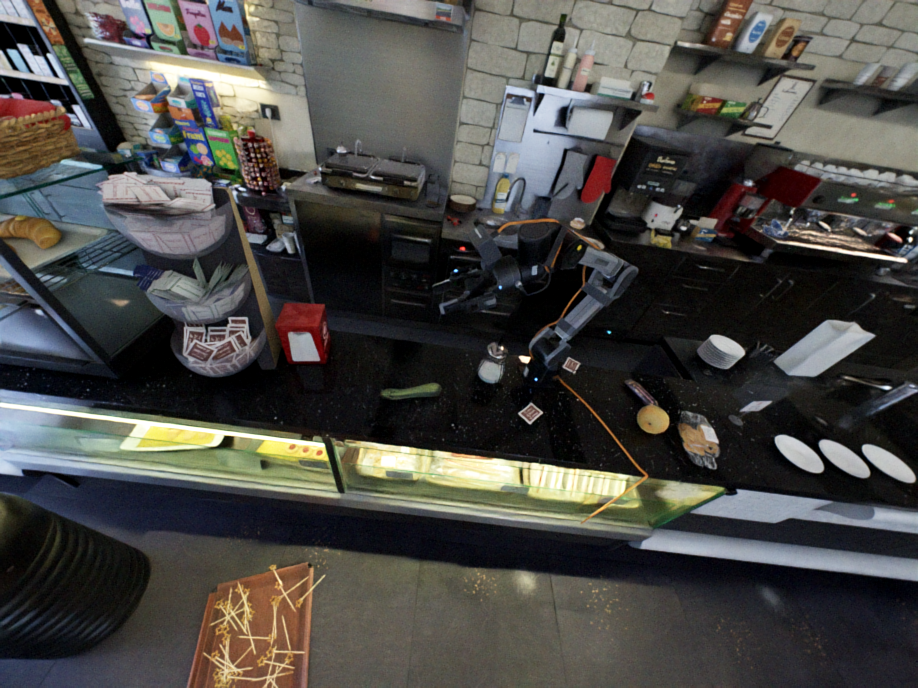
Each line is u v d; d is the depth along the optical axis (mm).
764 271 2118
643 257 2108
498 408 879
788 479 830
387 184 1779
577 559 1434
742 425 952
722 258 2054
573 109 1717
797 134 2106
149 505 1373
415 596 1261
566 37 1649
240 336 757
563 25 1530
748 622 1342
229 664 1058
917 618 1437
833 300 2234
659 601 1356
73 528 929
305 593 1216
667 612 1330
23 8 1633
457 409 858
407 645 1153
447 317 2312
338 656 1109
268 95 1919
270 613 1164
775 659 1261
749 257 2111
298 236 1974
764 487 806
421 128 1979
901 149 2123
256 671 1055
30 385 747
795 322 2386
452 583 1308
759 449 892
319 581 1256
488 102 1868
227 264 688
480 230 547
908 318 2296
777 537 1225
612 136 1926
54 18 1690
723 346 1131
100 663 1028
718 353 1122
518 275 571
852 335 1043
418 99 1878
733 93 1875
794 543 1259
